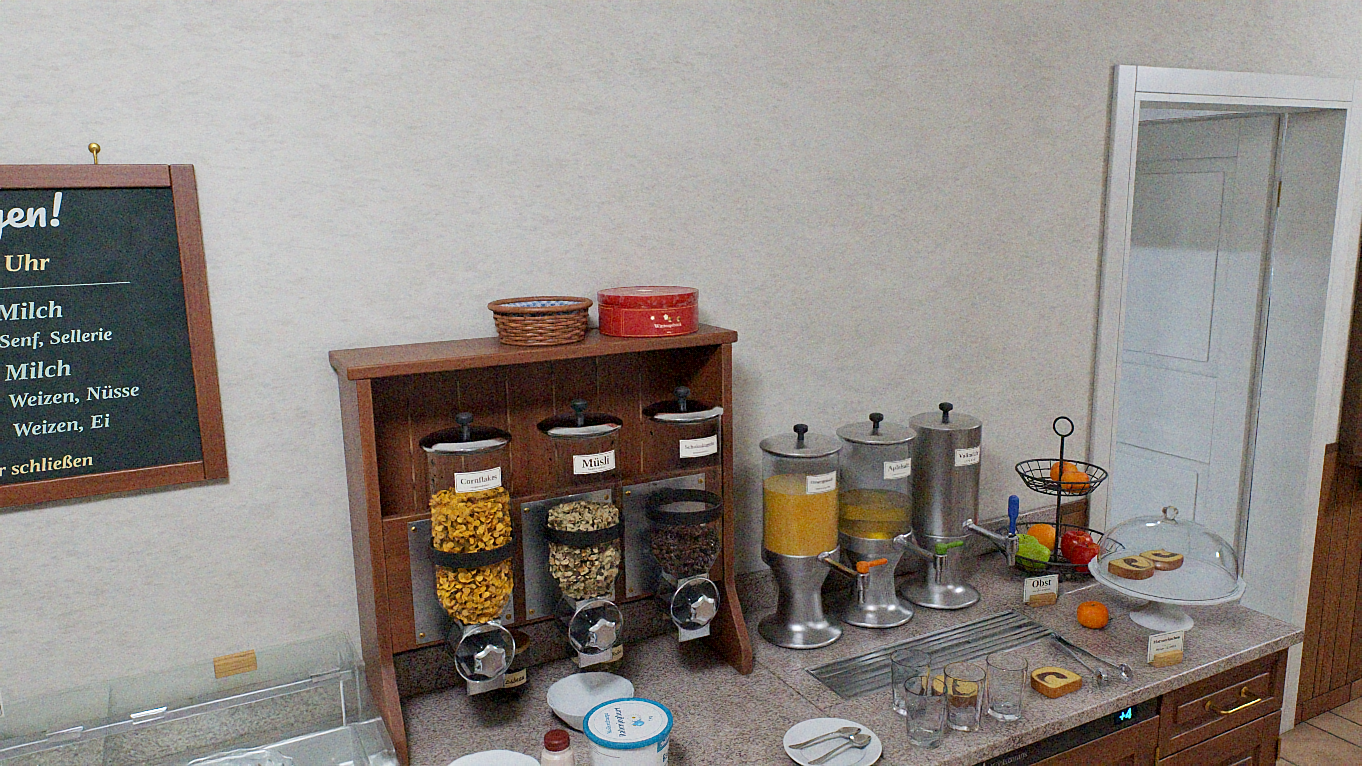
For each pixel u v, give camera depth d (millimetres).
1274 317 3121
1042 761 1725
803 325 2112
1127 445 3655
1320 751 3162
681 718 1718
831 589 2242
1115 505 3724
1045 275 2426
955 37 2175
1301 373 3064
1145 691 1799
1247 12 2615
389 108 1646
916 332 2263
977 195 2280
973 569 2364
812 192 2067
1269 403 3165
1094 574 2060
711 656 1945
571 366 1858
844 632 2040
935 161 2206
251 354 1609
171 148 1508
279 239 1600
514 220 1777
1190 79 2531
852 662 1912
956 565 2168
